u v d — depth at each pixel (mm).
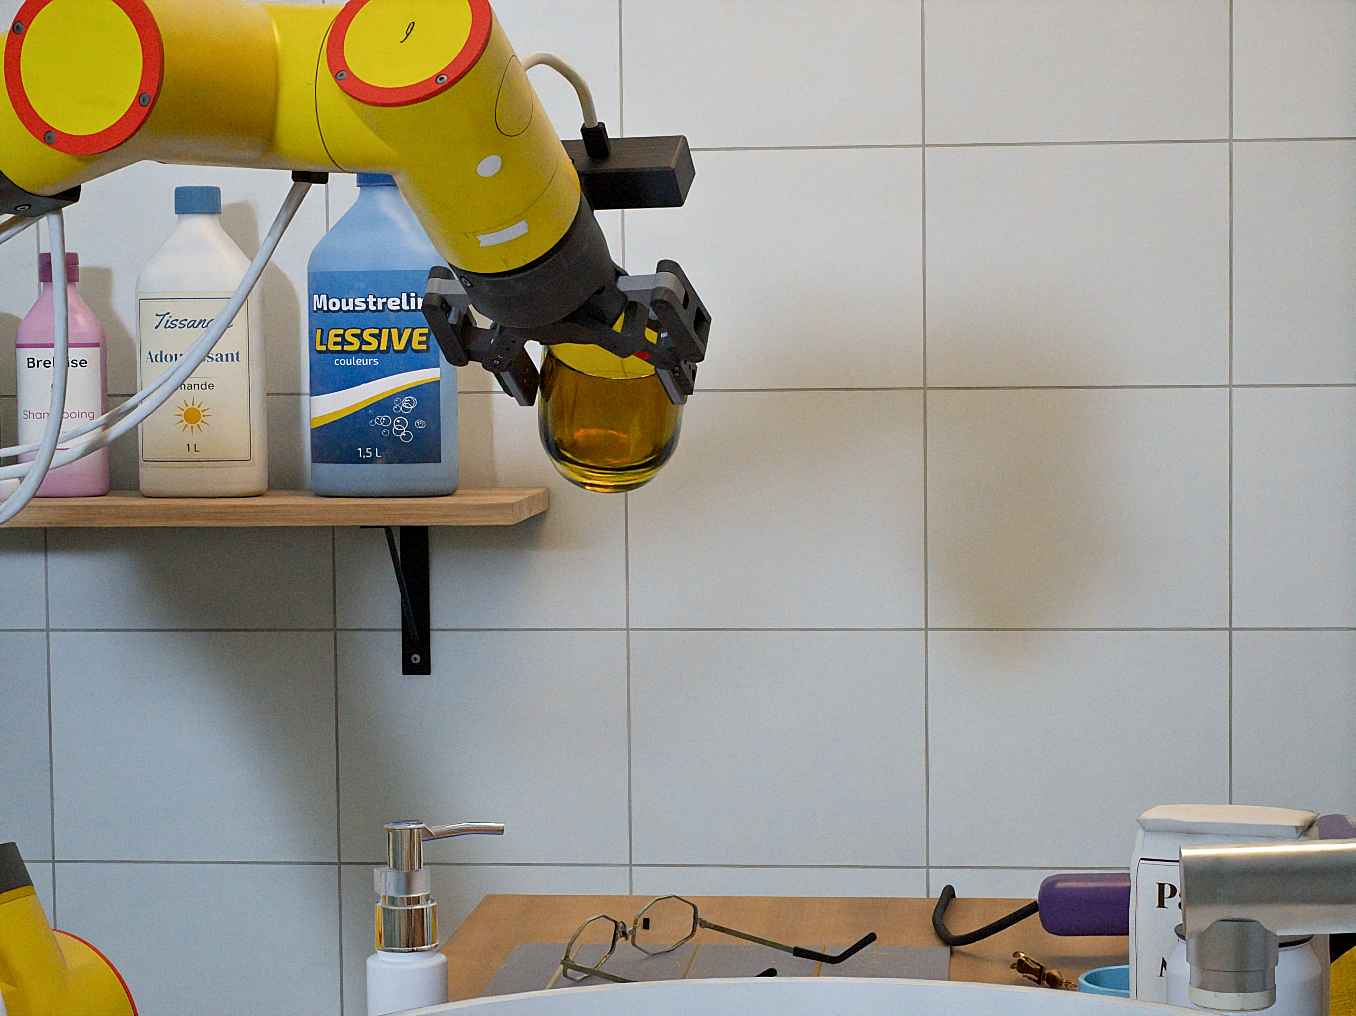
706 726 2590
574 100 2566
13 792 2654
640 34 2557
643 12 2555
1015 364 2544
